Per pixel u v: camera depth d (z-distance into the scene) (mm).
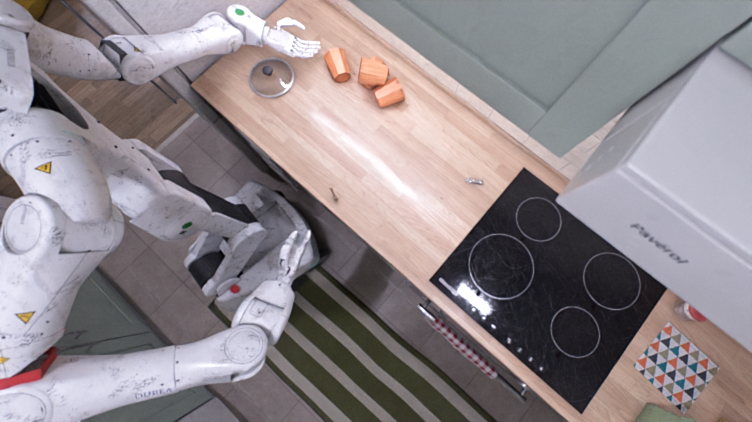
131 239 1973
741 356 969
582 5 345
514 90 494
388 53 1203
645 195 279
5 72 435
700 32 288
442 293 1012
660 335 982
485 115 1116
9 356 429
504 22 426
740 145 270
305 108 1154
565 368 957
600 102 409
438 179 1094
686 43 301
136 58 806
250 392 1784
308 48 1107
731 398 944
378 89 1101
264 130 1135
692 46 299
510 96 510
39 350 452
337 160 1110
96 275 1774
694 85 283
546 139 528
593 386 946
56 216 435
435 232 1054
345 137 1129
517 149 1117
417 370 1802
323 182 1093
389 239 1050
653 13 301
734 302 303
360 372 1800
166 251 1956
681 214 270
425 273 1025
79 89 2200
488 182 1091
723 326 342
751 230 255
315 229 1983
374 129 1135
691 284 326
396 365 1809
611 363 960
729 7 263
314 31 1224
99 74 762
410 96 1163
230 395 1781
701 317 935
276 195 1686
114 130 2132
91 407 484
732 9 263
